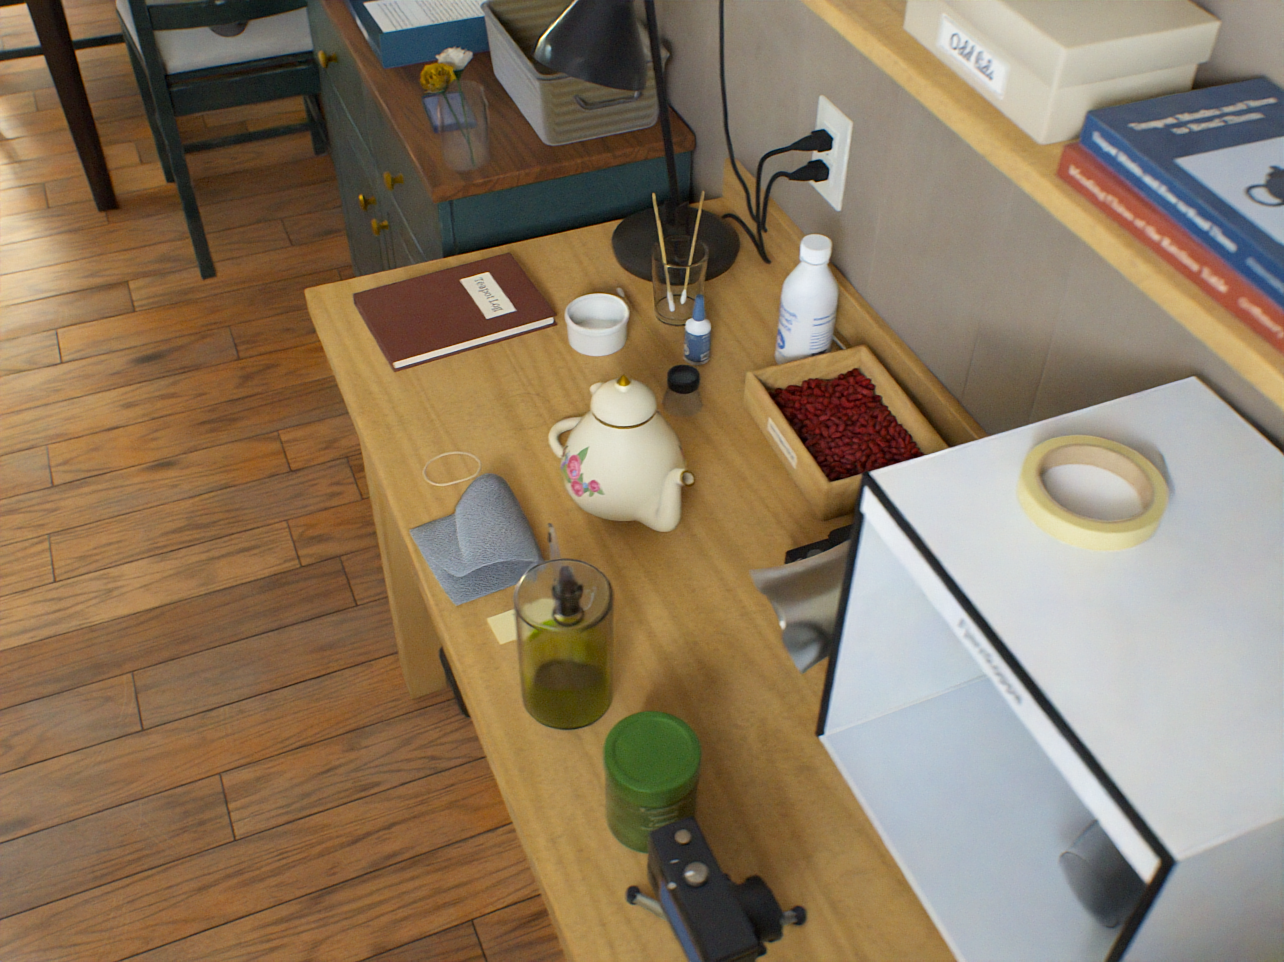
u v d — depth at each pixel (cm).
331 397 267.1
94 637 221.4
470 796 199.9
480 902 187.3
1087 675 81.8
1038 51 90.2
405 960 180.9
